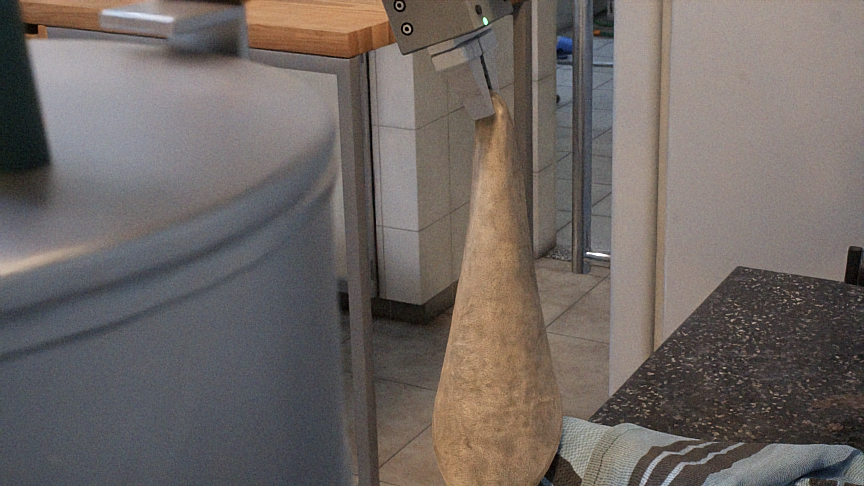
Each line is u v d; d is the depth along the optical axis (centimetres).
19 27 16.4
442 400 92.6
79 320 14.3
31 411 14.3
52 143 17.6
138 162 16.8
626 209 149.5
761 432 105.6
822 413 108.3
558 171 463.5
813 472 97.3
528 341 89.8
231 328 16.2
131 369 15.0
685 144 143.9
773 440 104.4
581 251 157.8
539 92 370.1
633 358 154.7
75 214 15.1
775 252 142.8
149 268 14.8
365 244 195.0
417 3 83.9
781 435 105.1
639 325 153.1
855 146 135.4
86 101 19.6
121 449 15.2
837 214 138.4
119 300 14.6
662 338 153.6
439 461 92.3
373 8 200.4
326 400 19.0
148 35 203.5
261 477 17.2
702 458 93.7
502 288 88.7
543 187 381.1
